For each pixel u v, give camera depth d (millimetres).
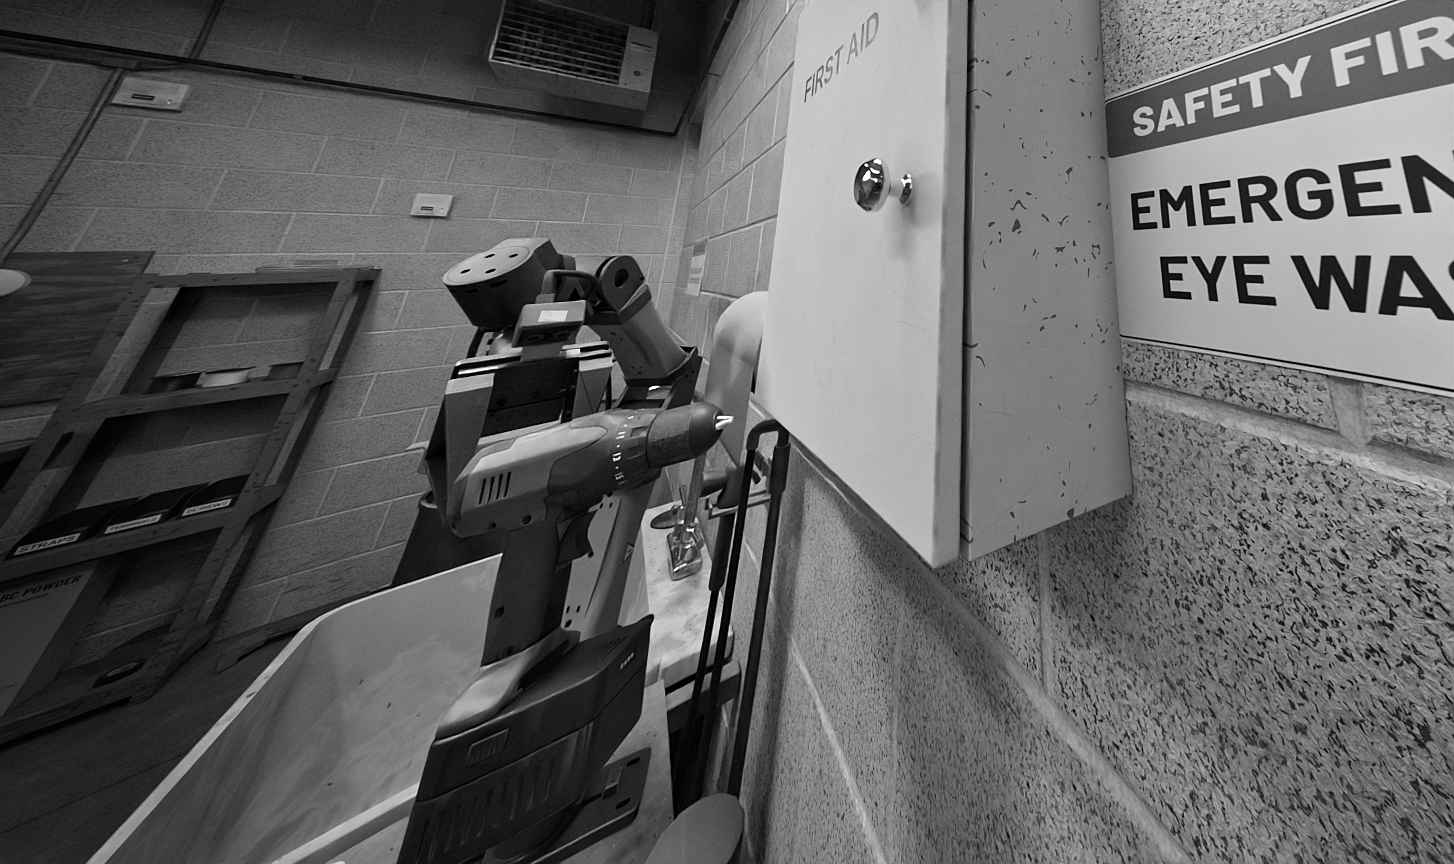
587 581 630
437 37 3045
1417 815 207
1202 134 299
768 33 1567
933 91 288
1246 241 270
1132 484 307
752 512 910
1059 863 321
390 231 2806
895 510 252
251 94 2672
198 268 2514
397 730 1039
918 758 436
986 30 302
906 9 339
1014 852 347
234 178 2601
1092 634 317
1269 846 240
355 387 2669
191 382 2381
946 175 264
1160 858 276
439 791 331
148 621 2364
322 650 1005
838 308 358
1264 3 284
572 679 354
